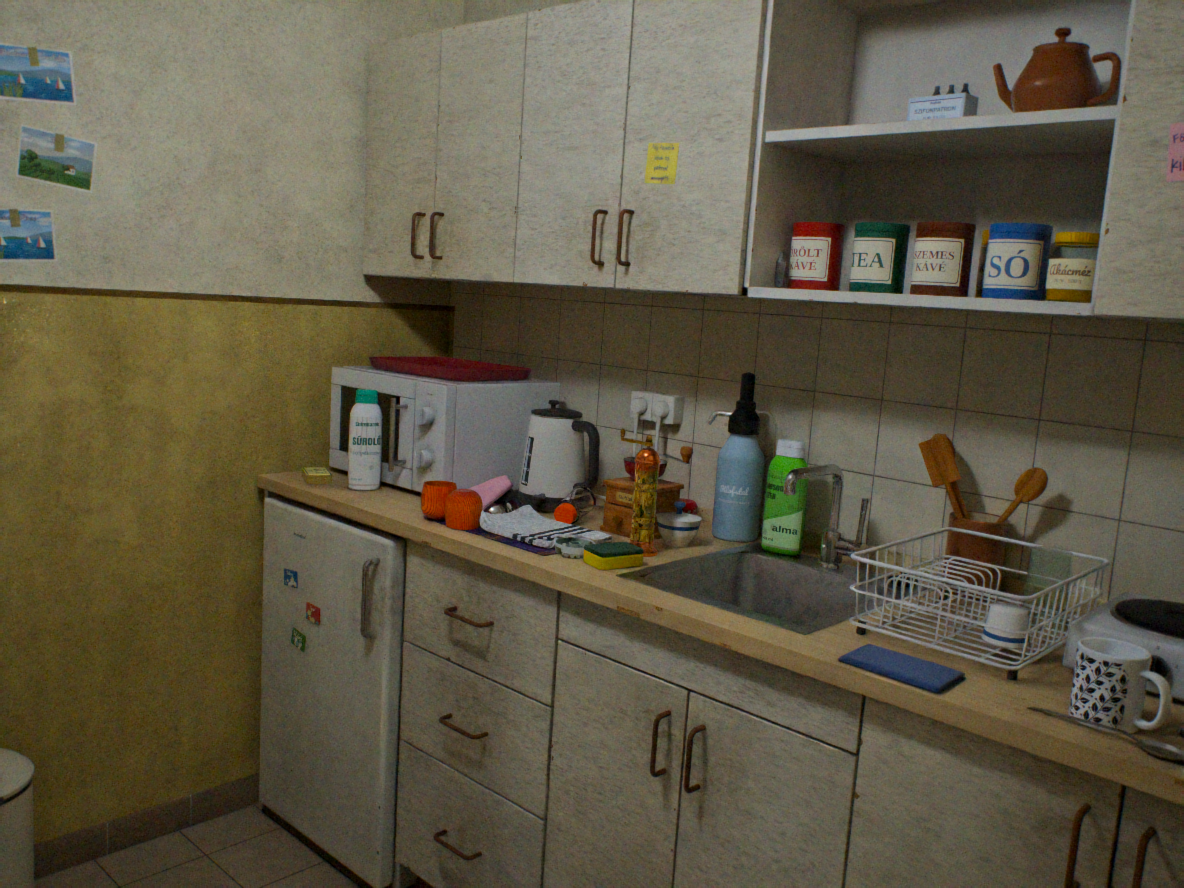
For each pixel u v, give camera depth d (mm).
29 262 2072
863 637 1531
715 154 1832
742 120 1788
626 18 1955
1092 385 1709
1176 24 1320
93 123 2122
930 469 1837
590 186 2046
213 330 2377
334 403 2541
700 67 1842
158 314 2279
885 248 1726
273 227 2449
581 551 1876
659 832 1684
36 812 2244
